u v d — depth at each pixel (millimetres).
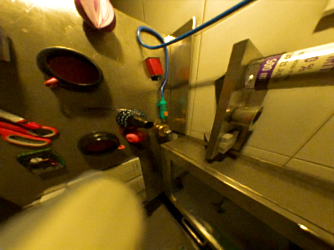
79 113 269
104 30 213
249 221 497
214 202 592
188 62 319
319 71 116
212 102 322
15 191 254
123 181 459
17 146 225
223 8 222
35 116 224
